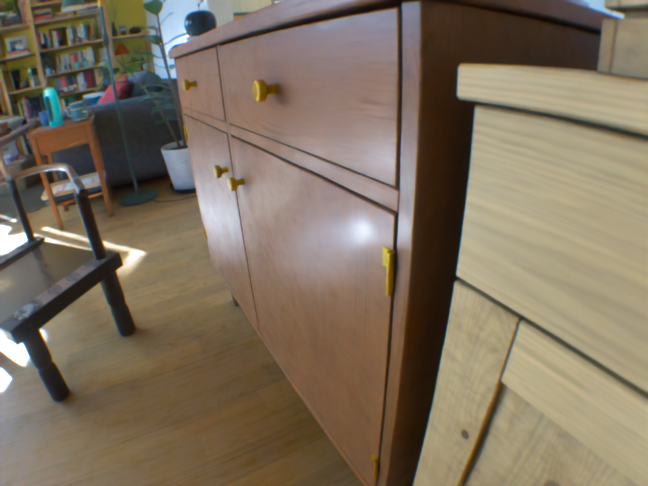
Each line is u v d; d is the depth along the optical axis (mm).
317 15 269
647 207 128
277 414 805
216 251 1002
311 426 773
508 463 247
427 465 344
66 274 906
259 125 462
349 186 317
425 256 275
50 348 1004
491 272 218
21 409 786
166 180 2502
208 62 595
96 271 907
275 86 385
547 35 257
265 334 756
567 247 168
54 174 1987
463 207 277
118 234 1739
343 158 311
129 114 2157
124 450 711
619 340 151
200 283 1313
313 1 260
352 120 284
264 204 528
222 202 768
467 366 259
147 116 2219
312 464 689
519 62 251
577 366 176
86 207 877
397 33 215
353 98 275
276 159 442
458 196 269
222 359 970
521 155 179
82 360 963
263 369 934
